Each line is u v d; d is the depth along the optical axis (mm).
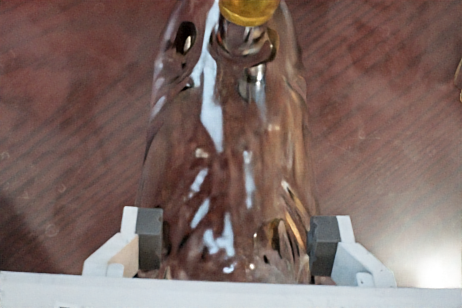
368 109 439
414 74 444
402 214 438
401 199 439
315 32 438
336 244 275
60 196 415
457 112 446
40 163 414
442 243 441
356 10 442
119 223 418
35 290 232
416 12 447
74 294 232
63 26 420
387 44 443
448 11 450
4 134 413
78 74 420
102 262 255
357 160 437
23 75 416
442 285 439
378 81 441
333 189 434
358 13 442
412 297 241
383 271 261
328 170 434
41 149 415
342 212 434
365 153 438
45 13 419
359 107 439
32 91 416
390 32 444
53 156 415
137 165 421
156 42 426
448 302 240
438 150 444
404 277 436
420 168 441
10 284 233
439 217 441
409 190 440
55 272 412
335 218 285
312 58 437
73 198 415
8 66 415
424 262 438
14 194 411
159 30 427
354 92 439
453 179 444
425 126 443
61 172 415
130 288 236
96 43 422
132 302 231
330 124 436
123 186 419
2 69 415
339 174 435
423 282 438
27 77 416
